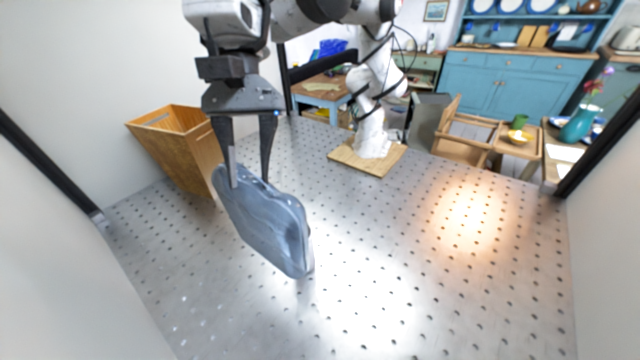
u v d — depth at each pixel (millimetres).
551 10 2462
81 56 735
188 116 930
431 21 3144
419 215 820
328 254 716
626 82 2084
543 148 1253
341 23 689
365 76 895
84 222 737
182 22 917
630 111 636
